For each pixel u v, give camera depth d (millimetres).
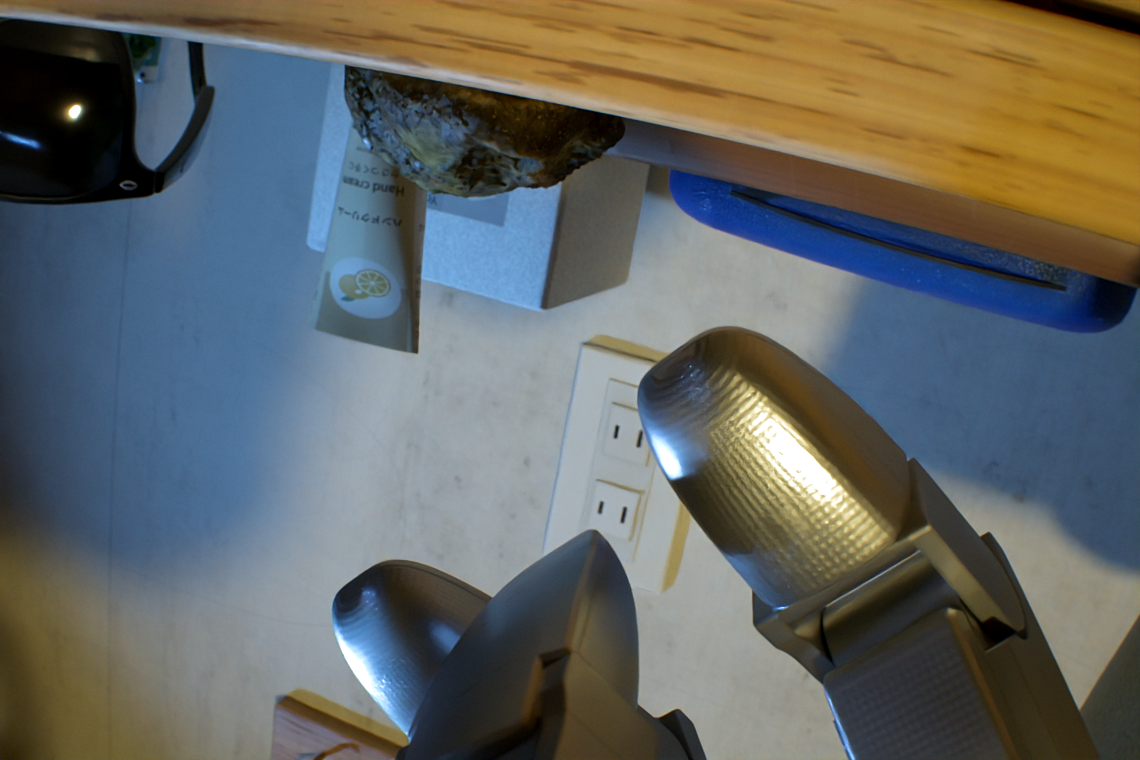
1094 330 335
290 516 699
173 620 760
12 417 785
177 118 671
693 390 132
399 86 256
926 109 139
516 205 463
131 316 717
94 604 790
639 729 116
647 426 136
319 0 168
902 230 337
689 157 340
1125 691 238
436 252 483
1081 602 524
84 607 796
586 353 593
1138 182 130
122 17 184
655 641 620
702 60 148
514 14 157
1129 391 496
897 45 138
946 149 139
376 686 159
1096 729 244
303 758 722
